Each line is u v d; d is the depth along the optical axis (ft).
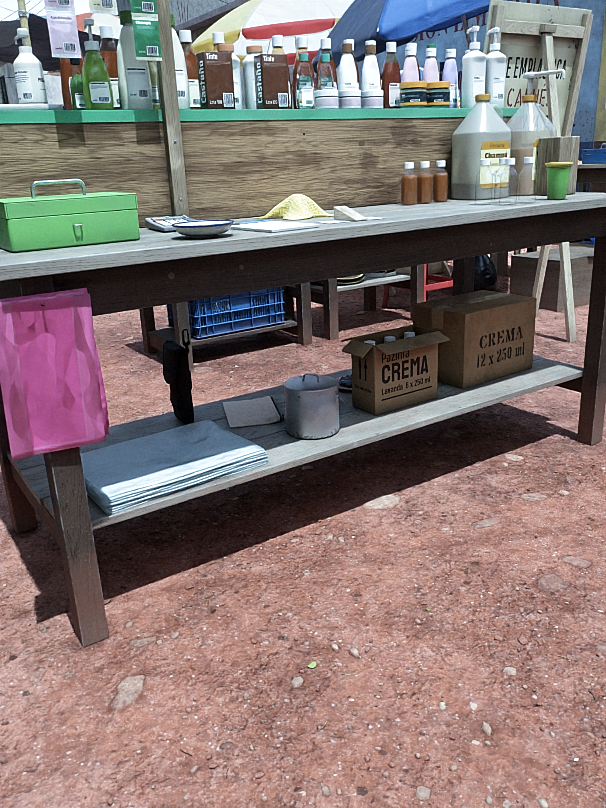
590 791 3.482
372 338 6.554
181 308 10.521
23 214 4.207
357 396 6.535
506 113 7.358
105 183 5.289
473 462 7.194
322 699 4.160
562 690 4.125
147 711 4.126
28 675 4.457
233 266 4.659
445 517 6.145
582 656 4.398
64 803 3.553
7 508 6.700
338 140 6.319
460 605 4.946
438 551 5.621
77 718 4.097
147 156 5.412
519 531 5.861
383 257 5.340
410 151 6.796
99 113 5.136
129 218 4.564
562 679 4.217
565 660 4.369
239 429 6.205
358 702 4.121
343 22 13.429
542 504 6.299
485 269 15.218
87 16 29.128
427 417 6.277
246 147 5.846
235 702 4.163
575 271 13.533
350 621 4.846
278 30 16.528
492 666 4.348
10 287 4.397
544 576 5.202
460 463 7.202
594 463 7.057
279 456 5.603
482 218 5.590
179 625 4.882
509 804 3.434
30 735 3.987
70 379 4.149
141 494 4.928
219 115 5.642
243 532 6.062
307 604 5.039
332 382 5.922
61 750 3.876
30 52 5.054
